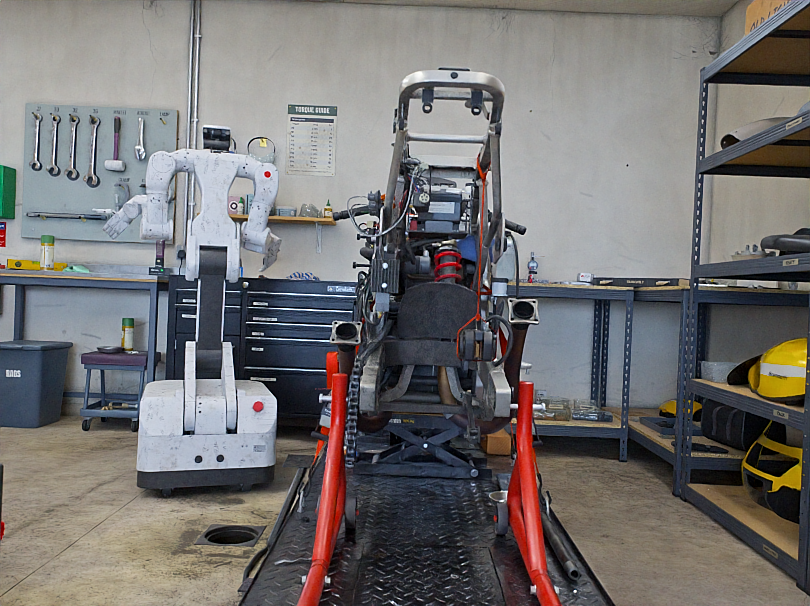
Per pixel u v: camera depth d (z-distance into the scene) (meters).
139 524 2.304
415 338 1.859
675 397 4.117
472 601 1.318
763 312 3.450
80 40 4.107
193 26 4.087
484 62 4.101
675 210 4.106
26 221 4.085
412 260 1.763
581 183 4.106
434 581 1.403
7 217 4.044
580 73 4.100
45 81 4.110
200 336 2.976
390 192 1.435
